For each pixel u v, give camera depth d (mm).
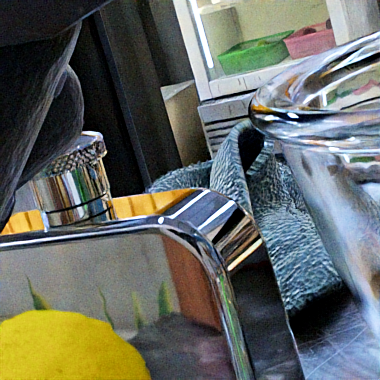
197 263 201
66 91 121
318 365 377
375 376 356
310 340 401
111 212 218
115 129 3099
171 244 202
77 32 74
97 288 214
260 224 448
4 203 76
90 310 217
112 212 218
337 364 374
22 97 70
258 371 207
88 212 218
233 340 203
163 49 4870
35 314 225
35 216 235
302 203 486
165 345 210
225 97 4017
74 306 218
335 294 422
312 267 413
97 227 211
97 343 218
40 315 224
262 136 476
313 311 429
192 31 3945
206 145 4786
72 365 224
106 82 3095
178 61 4863
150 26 4766
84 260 213
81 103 123
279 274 419
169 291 205
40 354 228
